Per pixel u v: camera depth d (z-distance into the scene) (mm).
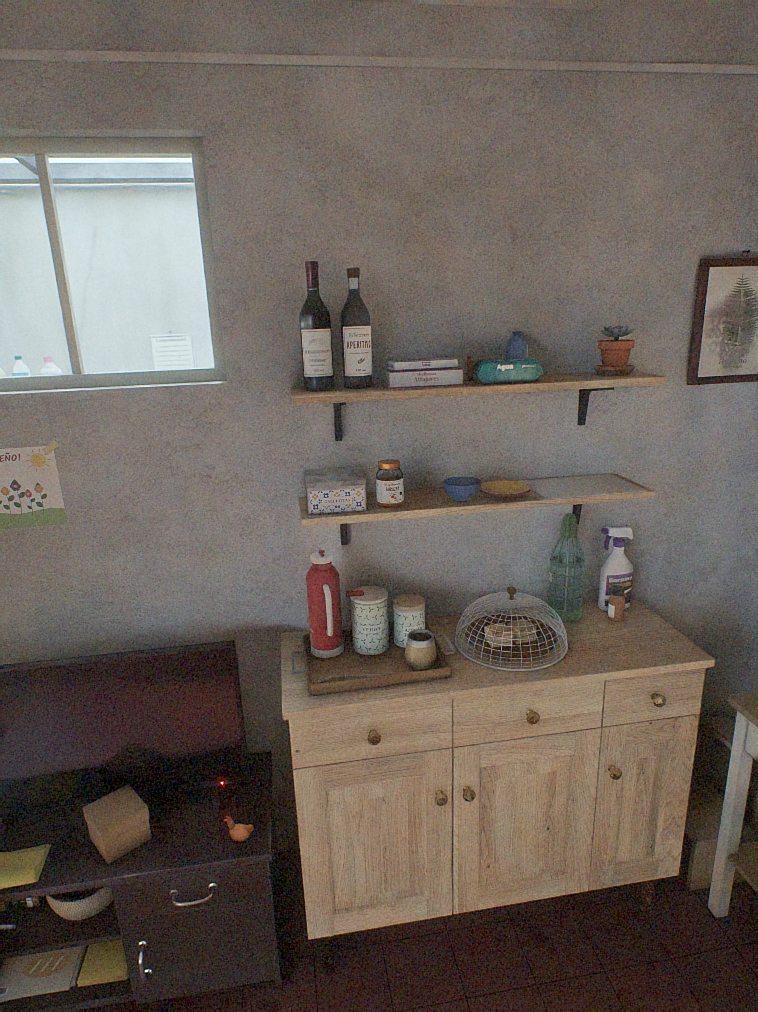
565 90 1574
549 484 1792
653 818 1781
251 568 1799
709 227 1729
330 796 1591
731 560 2049
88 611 1760
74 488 1660
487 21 1504
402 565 1871
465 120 1558
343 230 1585
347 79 1493
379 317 1659
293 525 1783
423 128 1548
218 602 1813
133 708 1650
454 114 1550
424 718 1560
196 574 1779
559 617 1858
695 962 1790
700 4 1525
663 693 1655
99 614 1768
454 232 1628
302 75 1476
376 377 1702
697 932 1876
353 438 1739
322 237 1582
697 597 2069
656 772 1732
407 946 1866
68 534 1692
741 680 2196
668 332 1795
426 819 1649
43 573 1711
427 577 1895
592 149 1624
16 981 1706
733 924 1896
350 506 1603
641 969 1777
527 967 1794
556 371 1776
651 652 1674
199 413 1656
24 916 1701
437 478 1811
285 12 1436
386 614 1698
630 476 1905
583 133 1609
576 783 1695
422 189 1587
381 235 1603
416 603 1712
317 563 1633
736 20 1590
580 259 1698
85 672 1601
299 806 1575
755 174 1707
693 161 1672
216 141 1487
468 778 1633
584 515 1918
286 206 1549
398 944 1873
